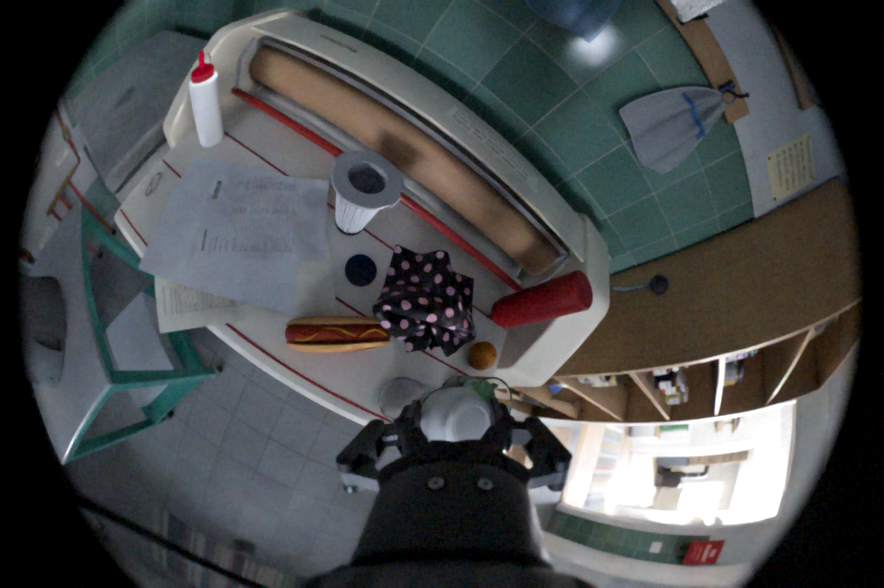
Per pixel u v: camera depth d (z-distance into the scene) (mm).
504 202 413
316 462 886
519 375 435
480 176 398
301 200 343
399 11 296
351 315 345
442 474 77
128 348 362
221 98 263
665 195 400
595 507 1770
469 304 452
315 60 271
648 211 459
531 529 53
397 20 316
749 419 993
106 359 135
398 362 361
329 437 959
